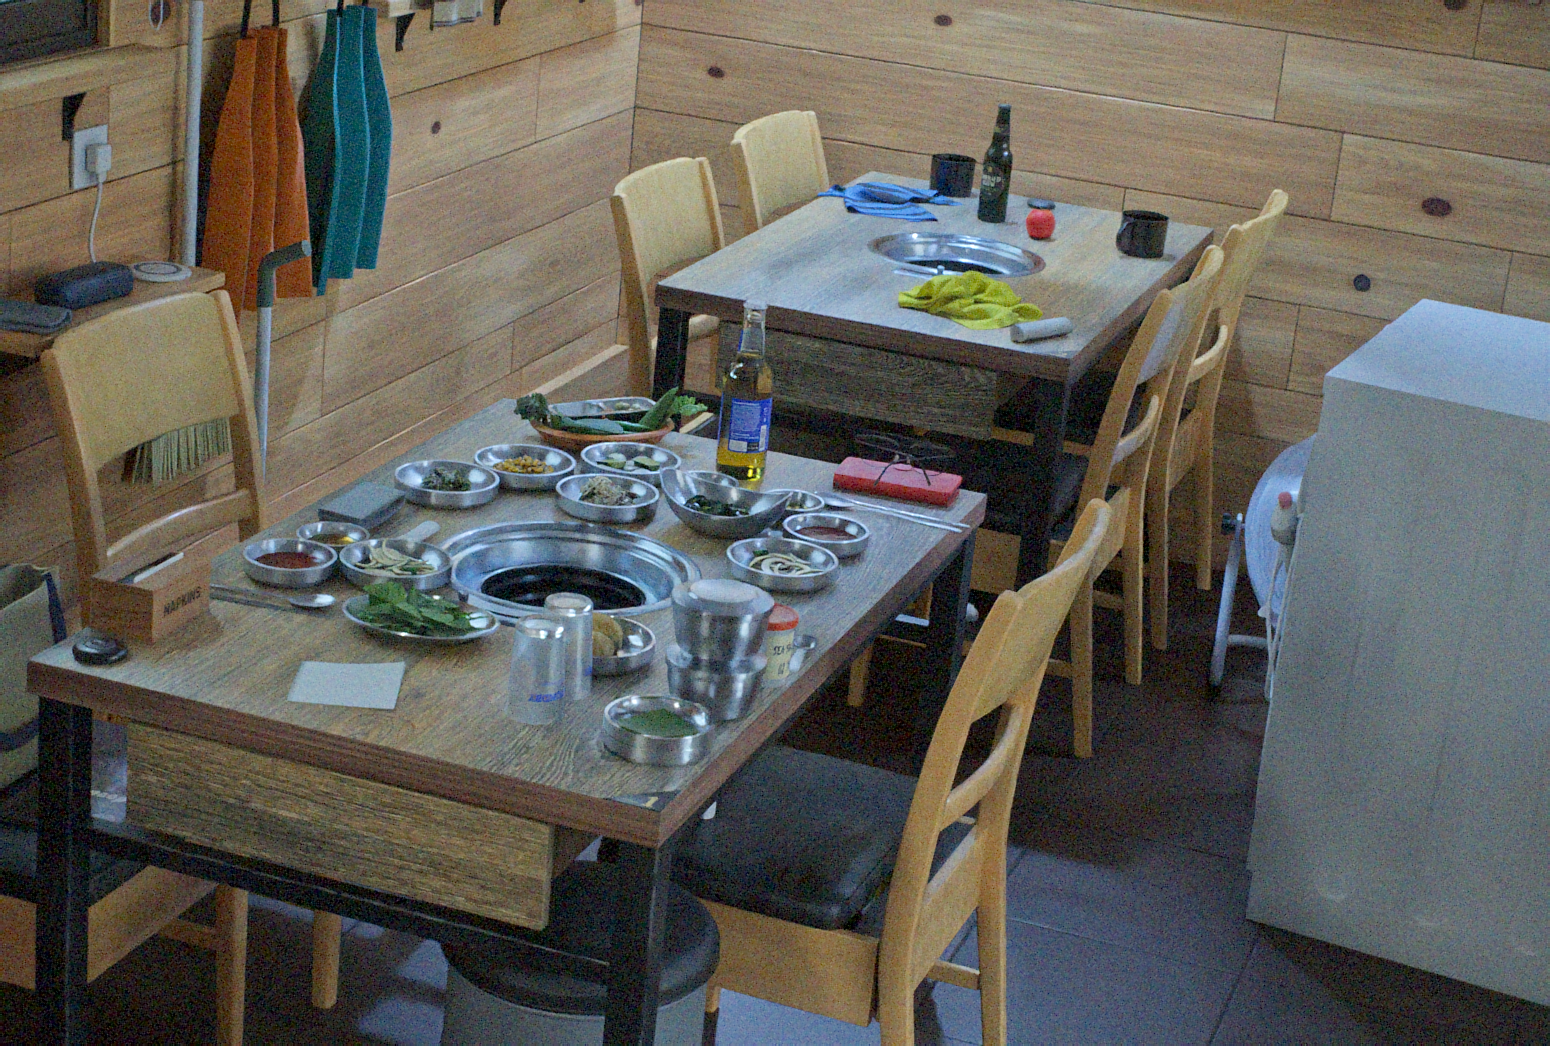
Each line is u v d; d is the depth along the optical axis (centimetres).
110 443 384.4
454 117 525.7
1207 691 526.5
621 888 287.3
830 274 503.9
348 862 297.0
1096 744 497.1
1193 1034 399.6
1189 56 566.4
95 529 376.3
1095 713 510.8
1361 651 417.6
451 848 292.1
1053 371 465.4
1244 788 484.8
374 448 521.0
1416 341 433.4
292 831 298.4
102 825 310.3
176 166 434.9
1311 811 427.2
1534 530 401.3
